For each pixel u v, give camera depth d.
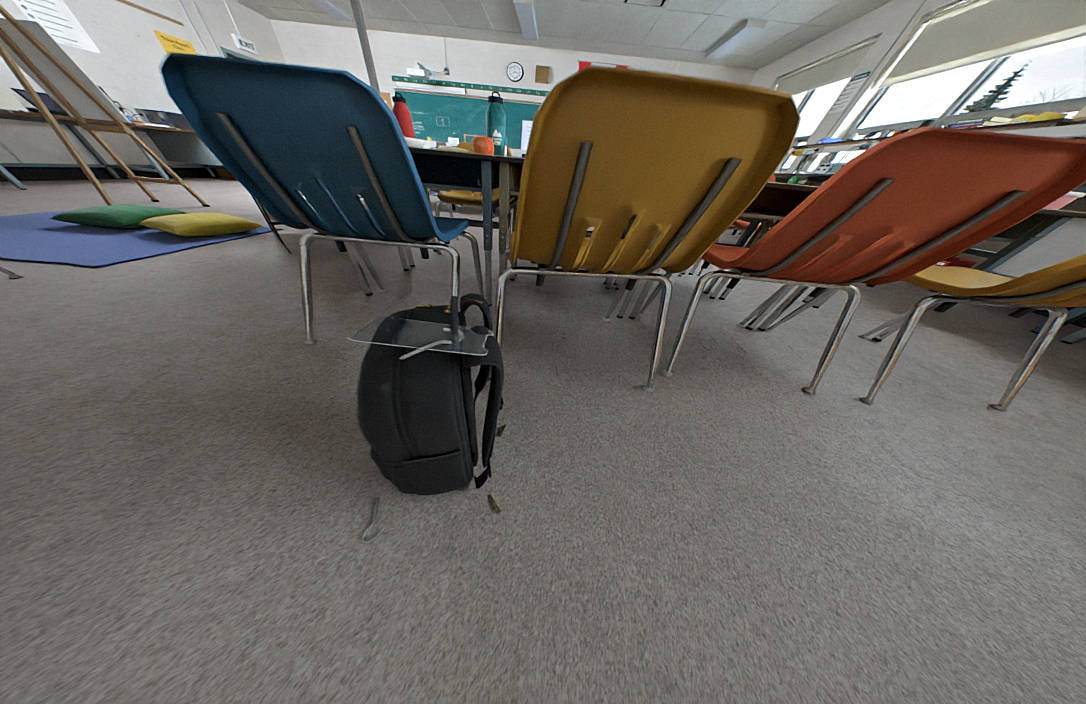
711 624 0.394
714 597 0.420
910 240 0.569
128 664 0.323
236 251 1.542
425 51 4.940
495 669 0.342
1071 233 1.711
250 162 0.550
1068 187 0.462
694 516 0.520
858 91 3.093
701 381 0.877
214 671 0.324
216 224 1.693
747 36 3.724
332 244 1.805
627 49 4.602
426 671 0.337
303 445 0.577
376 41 4.883
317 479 0.520
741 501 0.552
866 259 0.623
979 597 0.448
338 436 0.602
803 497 0.570
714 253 0.841
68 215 1.614
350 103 0.455
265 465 0.535
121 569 0.392
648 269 0.606
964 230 0.527
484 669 0.342
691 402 0.789
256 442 0.574
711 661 0.363
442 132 5.791
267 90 0.439
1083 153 0.433
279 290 1.177
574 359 0.923
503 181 0.840
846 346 1.167
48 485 0.475
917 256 0.616
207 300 1.055
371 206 0.609
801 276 0.714
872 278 0.733
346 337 0.922
